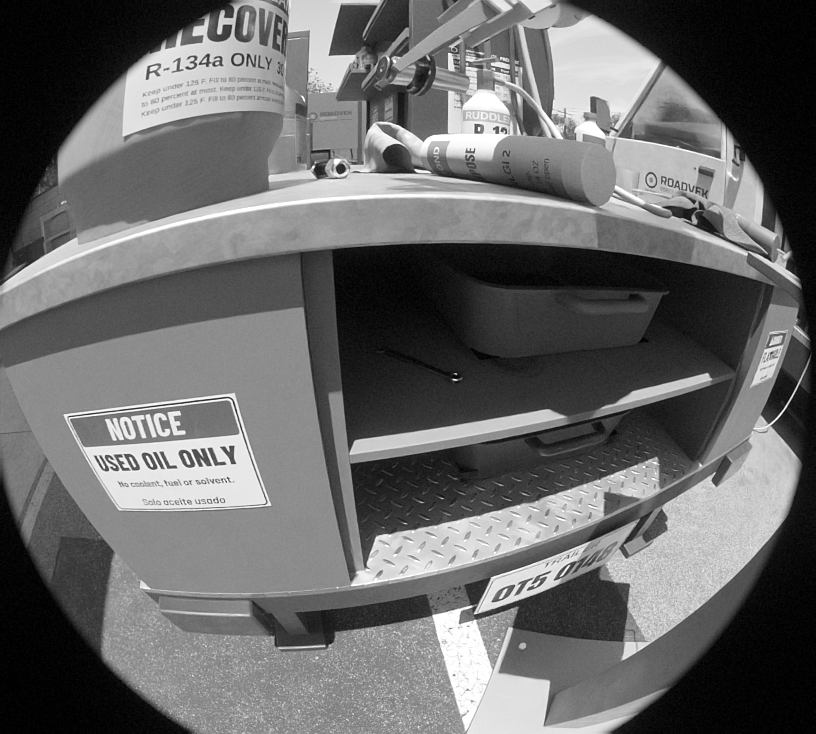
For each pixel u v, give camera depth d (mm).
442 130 585
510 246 718
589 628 720
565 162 226
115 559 815
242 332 219
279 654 689
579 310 376
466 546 466
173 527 299
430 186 240
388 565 442
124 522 284
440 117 569
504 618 789
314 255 225
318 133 2173
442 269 482
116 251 159
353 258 763
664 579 789
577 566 552
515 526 489
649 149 1804
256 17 150
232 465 272
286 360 237
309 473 294
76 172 147
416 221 198
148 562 325
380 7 597
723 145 1145
